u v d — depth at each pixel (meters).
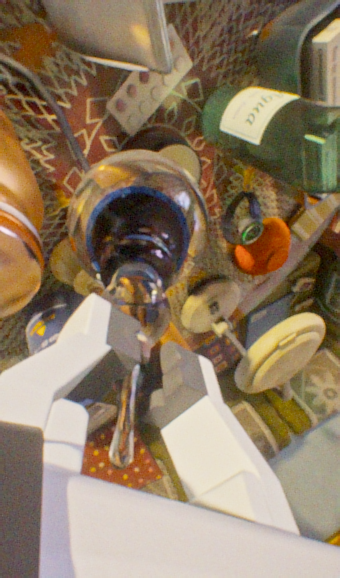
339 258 1.318
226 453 0.065
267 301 1.370
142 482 1.352
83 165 0.310
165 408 0.073
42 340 0.348
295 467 1.588
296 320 0.318
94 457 1.313
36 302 0.394
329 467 1.551
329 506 1.454
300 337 0.320
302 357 0.358
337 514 1.429
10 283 0.114
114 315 0.069
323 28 0.282
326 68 0.287
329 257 1.377
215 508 0.057
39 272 0.123
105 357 0.062
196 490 0.068
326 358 1.549
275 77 0.321
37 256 0.119
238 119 0.289
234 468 0.064
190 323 0.573
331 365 1.524
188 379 0.071
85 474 1.303
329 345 1.586
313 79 0.308
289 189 0.444
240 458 0.063
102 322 0.064
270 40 0.301
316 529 1.413
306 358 0.369
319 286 1.538
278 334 0.311
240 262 0.531
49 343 0.340
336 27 0.273
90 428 1.342
